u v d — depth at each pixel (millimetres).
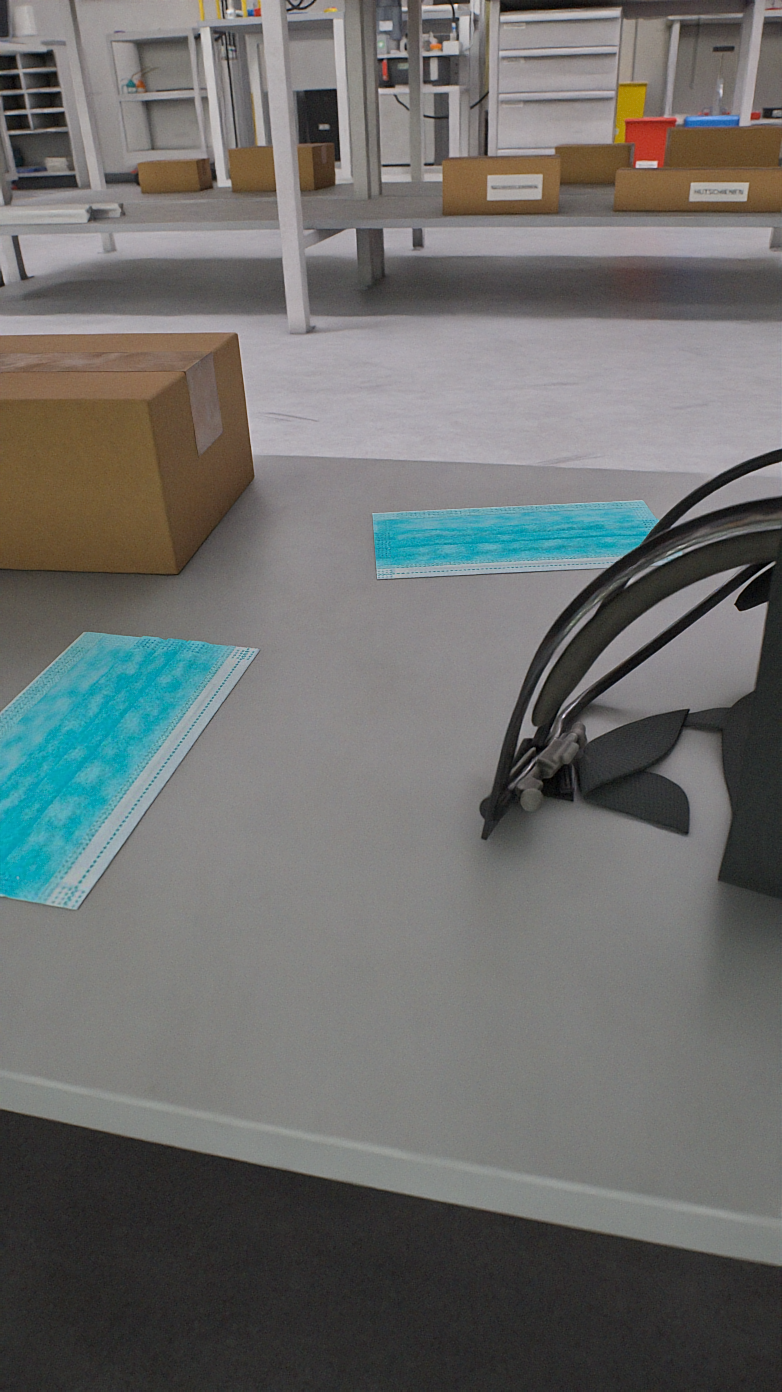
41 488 504
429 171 4755
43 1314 401
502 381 1682
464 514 582
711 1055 253
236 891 312
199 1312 400
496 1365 379
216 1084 251
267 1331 393
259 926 299
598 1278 407
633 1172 226
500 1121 239
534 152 4129
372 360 1849
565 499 600
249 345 2004
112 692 417
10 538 525
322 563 530
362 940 292
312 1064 255
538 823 336
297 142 8248
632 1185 223
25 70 6282
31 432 487
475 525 567
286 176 1906
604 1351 382
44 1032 267
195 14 6189
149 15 6249
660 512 577
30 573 532
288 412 1559
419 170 3077
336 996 274
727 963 280
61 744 384
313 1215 435
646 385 1631
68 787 359
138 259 3242
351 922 299
